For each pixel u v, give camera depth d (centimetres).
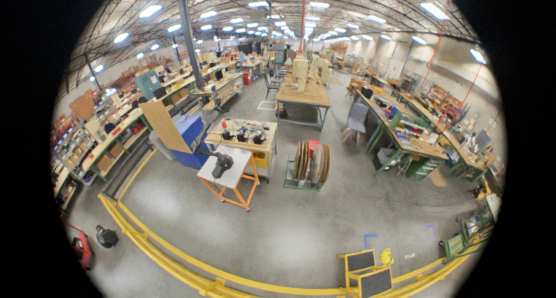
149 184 174.3
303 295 88.3
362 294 56.4
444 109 354.0
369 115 376.6
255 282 99.3
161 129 135.4
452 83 281.0
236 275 103.2
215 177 110.2
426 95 481.6
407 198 163.5
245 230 144.7
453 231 85.6
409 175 189.3
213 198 173.3
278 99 246.4
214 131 159.3
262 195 182.1
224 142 142.2
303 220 156.2
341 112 372.1
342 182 197.7
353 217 154.5
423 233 111.1
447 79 310.5
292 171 213.9
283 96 256.1
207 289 65.6
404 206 153.9
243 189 187.7
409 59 605.6
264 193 184.5
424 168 156.1
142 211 135.5
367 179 199.8
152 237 112.5
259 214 161.5
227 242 131.2
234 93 415.4
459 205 115.7
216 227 143.5
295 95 262.4
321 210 165.6
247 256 121.3
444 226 102.5
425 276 56.3
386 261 99.1
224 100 369.0
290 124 311.4
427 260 77.2
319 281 99.2
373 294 53.4
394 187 183.3
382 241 122.4
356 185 192.4
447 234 88.9
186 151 164.0
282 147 254.0
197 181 191.7
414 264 82.7
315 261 117.4
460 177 170.3
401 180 192.7
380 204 163.8
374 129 316.1
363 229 140.0
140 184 170.3
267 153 139.4
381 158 199.1
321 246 130.4
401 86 614.1
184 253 110.5
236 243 131.6
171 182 184.5
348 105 417.4
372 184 191.8
